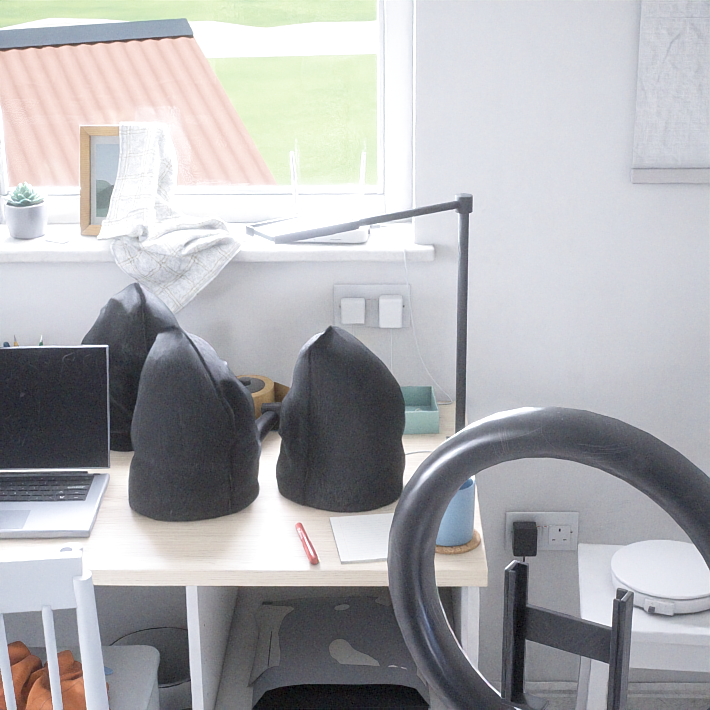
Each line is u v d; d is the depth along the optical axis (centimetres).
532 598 292.0
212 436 223.1
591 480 282.6
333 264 268.6
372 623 253.7
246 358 275.4
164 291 267.7
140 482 227.4
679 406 276.8
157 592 293.5
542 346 273.2
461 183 262.7
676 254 266.3
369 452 228.5
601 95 256.5
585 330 271.9
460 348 248.4
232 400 227.0
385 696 240.1
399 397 233.1
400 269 268.6
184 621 295.7
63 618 296.2
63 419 241.9
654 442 84.2
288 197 281.2
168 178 270.4
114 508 232.4
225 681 245.2
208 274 265.4
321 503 230.3
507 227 265.3
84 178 272.8
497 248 266.7
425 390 270.9
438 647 96.1
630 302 269.8
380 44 271.4
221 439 223.8
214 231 268.1
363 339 273.6
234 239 264.6
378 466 229.5
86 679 195.4
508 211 264.3
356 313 267.6
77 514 227.0
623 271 267.7
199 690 223.1
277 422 260.9
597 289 269.0
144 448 225.2
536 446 86.5
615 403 276.9
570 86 256.1
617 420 85.6
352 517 227.2
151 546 219.7
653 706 298.4
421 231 266.0
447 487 91.4
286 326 273.0
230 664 250.2
